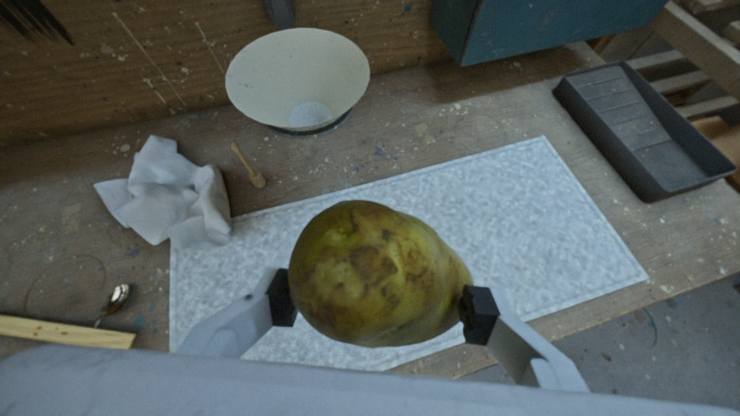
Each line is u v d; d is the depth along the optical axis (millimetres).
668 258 459
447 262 122
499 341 107
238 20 461
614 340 1228
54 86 465
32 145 534
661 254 461
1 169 510
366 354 386
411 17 545
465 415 67
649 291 435
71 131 538
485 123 579
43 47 418
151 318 406
